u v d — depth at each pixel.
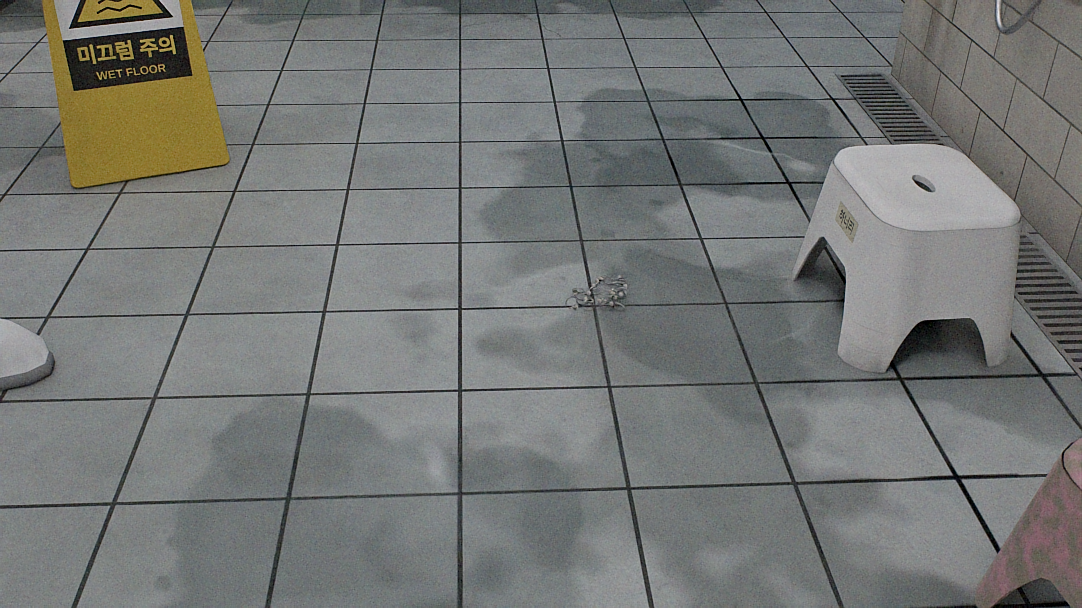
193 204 1.877
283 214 1.851
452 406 1.412
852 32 2.706
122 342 1.523
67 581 1.149
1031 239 1.809
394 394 1.431
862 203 1.468
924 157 1.571
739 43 2.623
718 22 2.756
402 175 1.985
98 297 1.621
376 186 1.946
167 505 1.249
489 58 2.510
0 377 1.414
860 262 1.466
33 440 1.342
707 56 2.542
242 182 1.952
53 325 1.556
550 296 1.642
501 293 1.647
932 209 1.431
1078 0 1.697
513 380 1.461
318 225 1.820
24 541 1.197
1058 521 1.013
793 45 2.617
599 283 1.671
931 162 1.559
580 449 1.343
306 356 1.501
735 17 2.792
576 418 1.394
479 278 1.683
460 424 1.381
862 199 1.471
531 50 2.559
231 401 1.414
